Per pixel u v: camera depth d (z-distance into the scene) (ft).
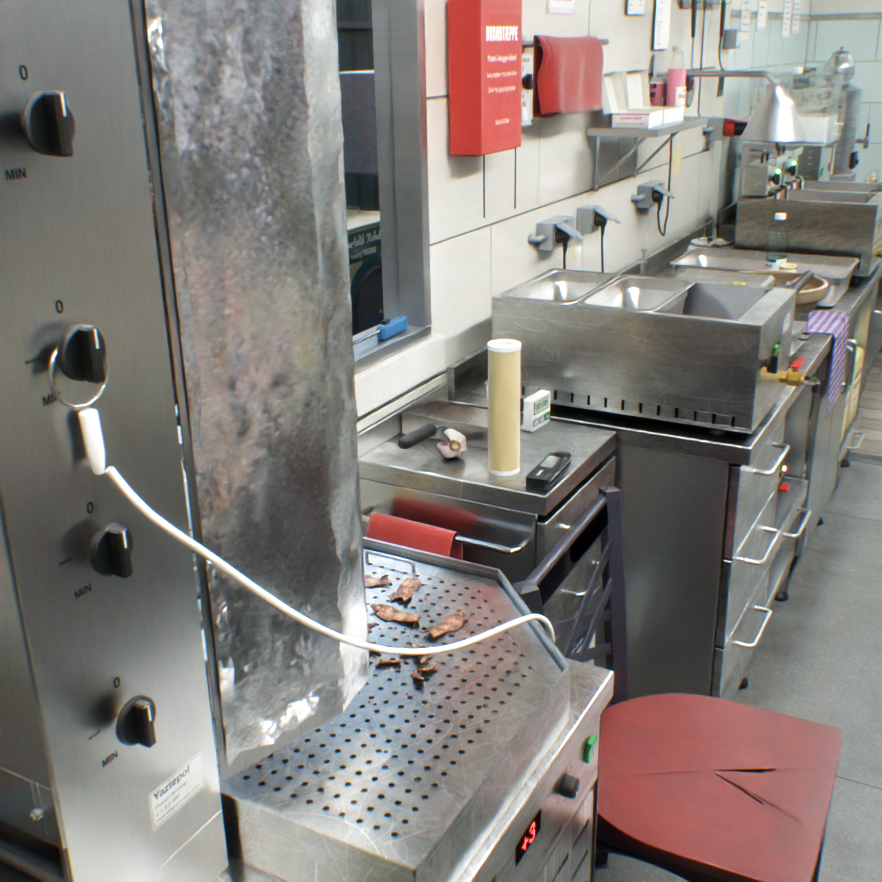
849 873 7.048
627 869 7.118
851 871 7.064
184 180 2.742
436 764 3.589
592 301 7.379
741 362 6.705
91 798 2.820
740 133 12.843
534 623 4.378
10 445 2.400
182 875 3.231
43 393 2.461
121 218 2.589
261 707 3.407
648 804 5.547
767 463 7.769
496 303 7.429
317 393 3.252
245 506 3.155
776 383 7.357
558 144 8.976
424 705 3.910
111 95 2.500
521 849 3.910
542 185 8.813
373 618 4.510
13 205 2.305
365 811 3.376
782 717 6.235
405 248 7.245
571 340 7.238
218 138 2.787
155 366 2.776
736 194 14.857
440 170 7.237
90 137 2.464
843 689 9.031
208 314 2.901
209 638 3.189
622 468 7.290
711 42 12.565
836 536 11.791
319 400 3.265
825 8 17.246
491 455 6.416
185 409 2.928
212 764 3.277
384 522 6.527
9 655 2.582
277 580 3.315
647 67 10.678
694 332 6.792
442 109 7.129
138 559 2.835
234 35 2.742
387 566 4.956
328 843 3.214
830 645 9.686
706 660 7.462
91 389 2.591
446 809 3.376
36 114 2.244
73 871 2.803
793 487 9.878
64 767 2.712
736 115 14.157
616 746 6.007
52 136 2.273
